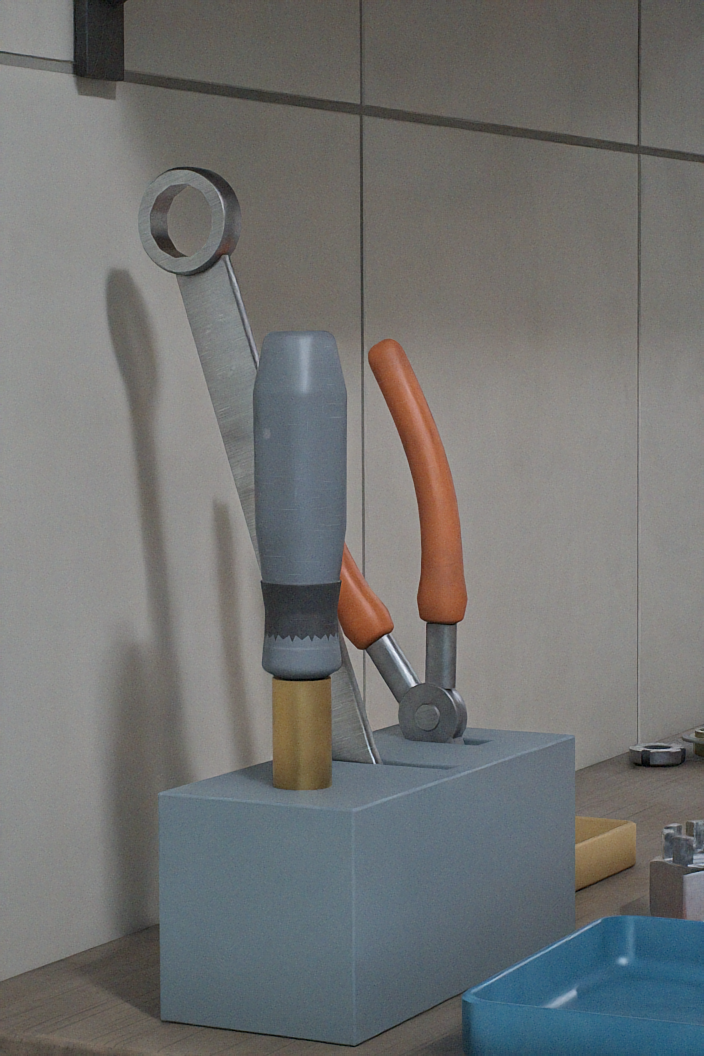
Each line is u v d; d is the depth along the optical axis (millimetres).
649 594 1430
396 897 848
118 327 975
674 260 1449
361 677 1146
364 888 829
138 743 994
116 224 972
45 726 941
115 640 979
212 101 1028
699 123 1476
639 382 1411
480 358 1241
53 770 946
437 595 948
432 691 956
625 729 1405
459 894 888
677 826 992
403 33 1165
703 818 1206
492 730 980
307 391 841
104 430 969
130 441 984
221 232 921
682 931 898
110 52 953
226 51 1036
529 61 1279
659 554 1441
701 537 1495
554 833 954
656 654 1441
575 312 1334
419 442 950
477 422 1240
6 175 912
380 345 957
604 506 1373
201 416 1027
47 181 934
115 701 980
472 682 1242
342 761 915
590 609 1361
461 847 888
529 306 1286
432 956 871
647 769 1340
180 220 1010
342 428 849
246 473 926
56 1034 844
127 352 981
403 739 960
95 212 960
